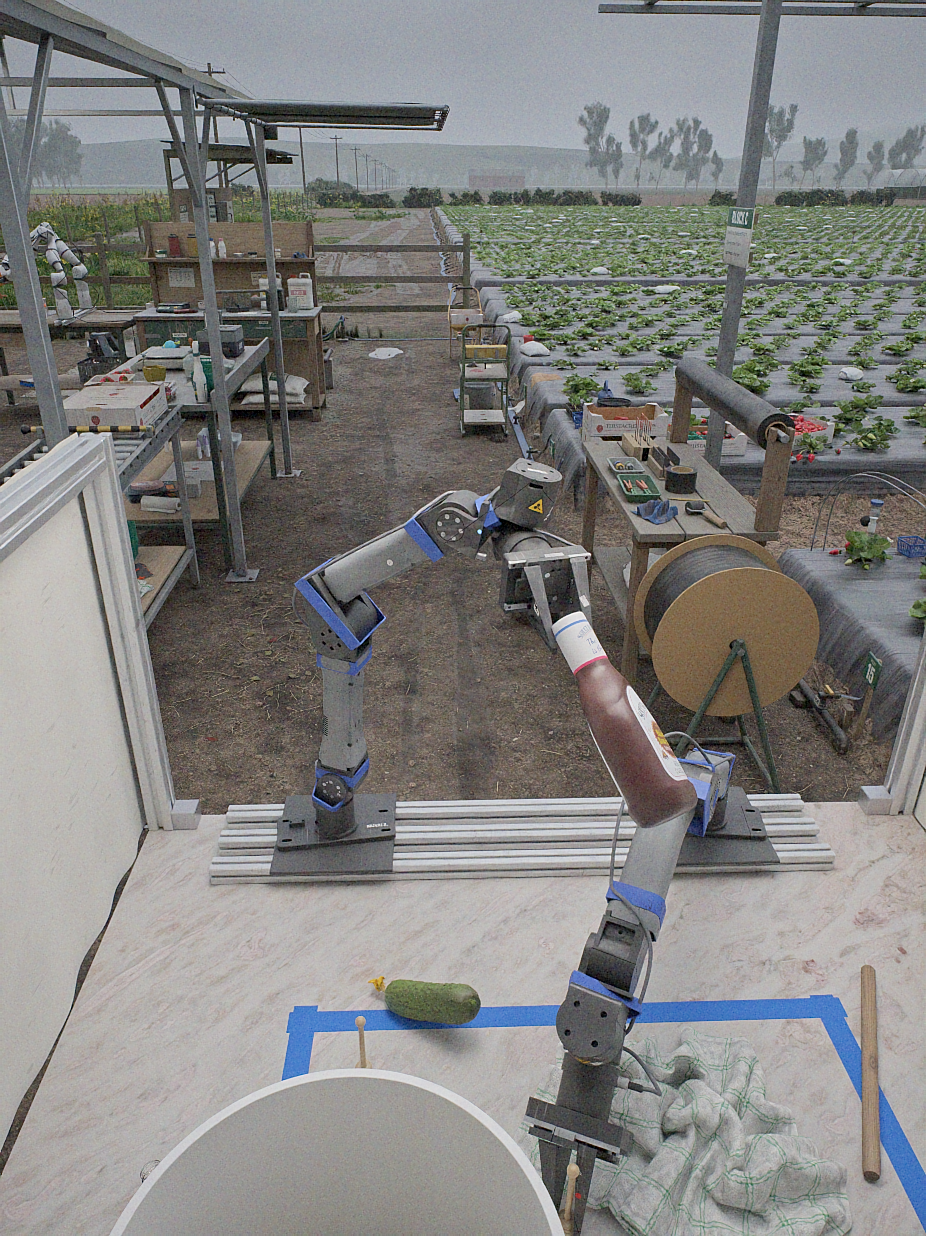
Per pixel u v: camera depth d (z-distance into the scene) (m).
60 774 1.147
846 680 3.317
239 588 4.338
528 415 7.210
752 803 1.498
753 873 1.389
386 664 3.659
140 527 4.421
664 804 0.853
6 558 1.009
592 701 0.906
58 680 1.148
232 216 9.959
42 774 1.106
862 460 5.400
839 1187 0.946
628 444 3.647
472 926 1.288
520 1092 1.053
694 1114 0.960
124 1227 0.574
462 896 1.342
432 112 4.140
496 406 7.880
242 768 3.006
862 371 7.857
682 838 1.040
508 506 1.054
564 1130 0.886
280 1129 0.676
